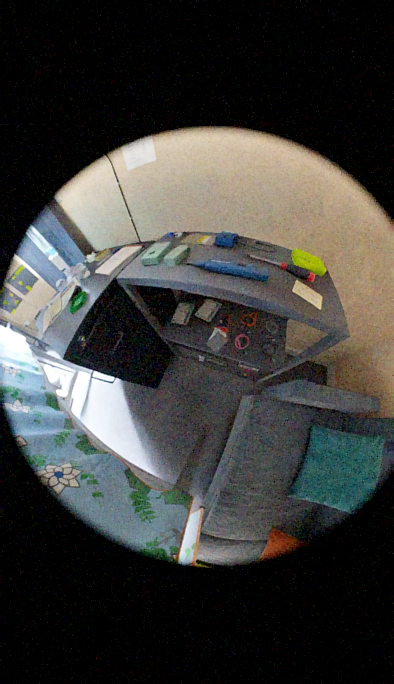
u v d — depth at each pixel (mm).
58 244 343
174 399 983
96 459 141
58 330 259
